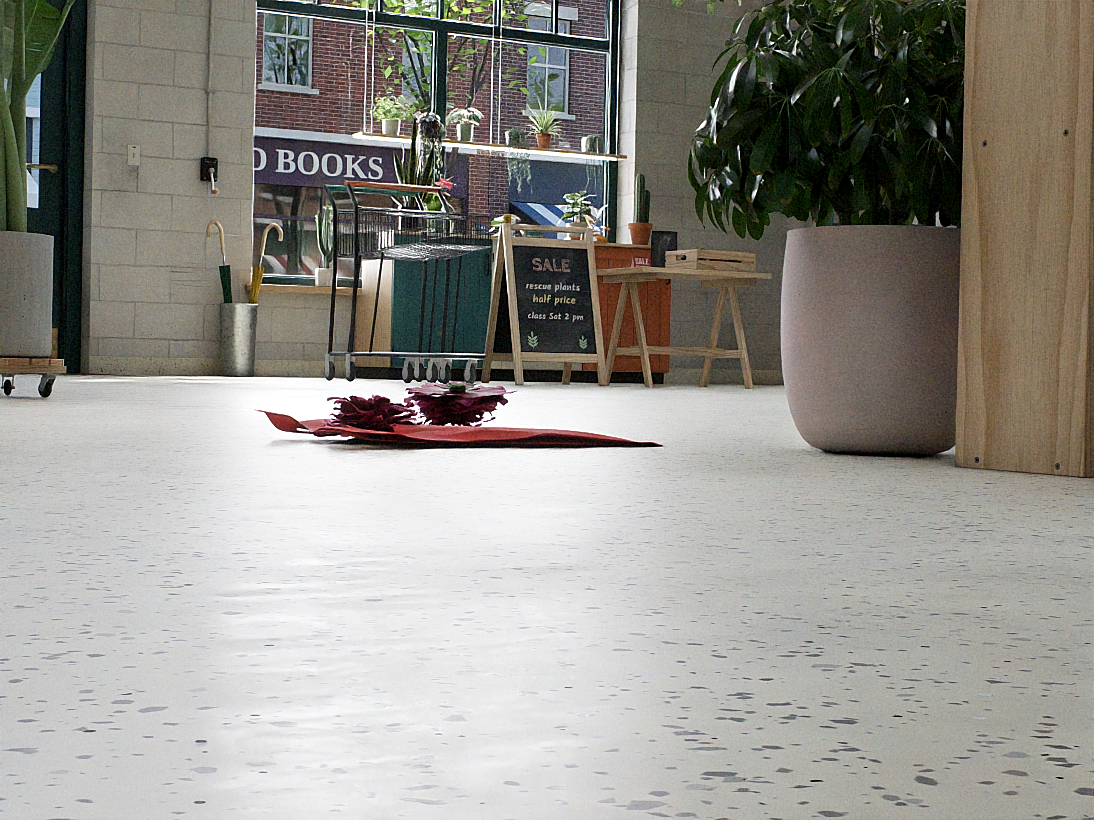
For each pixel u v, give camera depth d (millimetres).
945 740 500
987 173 1932
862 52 2074
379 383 8427
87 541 988
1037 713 543
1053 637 701
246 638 658
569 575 878
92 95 9951
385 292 10379
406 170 10447
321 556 939
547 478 1625
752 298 12192
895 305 2132
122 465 1683
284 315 10522
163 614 714
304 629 683
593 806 417
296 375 10566
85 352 10022
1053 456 1846
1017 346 1892
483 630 690
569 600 784
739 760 470
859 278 2143
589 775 449
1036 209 1869
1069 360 1828
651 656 637
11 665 589
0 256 4120
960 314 1966
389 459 1886
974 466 1946
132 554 928
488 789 432
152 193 10108
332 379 9778
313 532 1069
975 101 1948
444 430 2206
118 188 10010
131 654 616
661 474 1722
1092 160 1805
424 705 537
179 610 726
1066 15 1834
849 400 2159
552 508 1286
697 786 440
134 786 427
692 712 534
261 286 10357
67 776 435
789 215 2482
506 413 3744
